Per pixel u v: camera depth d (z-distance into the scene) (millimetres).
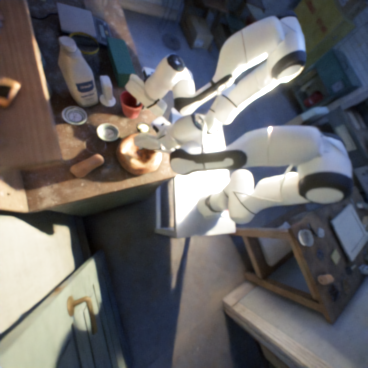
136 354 1251
